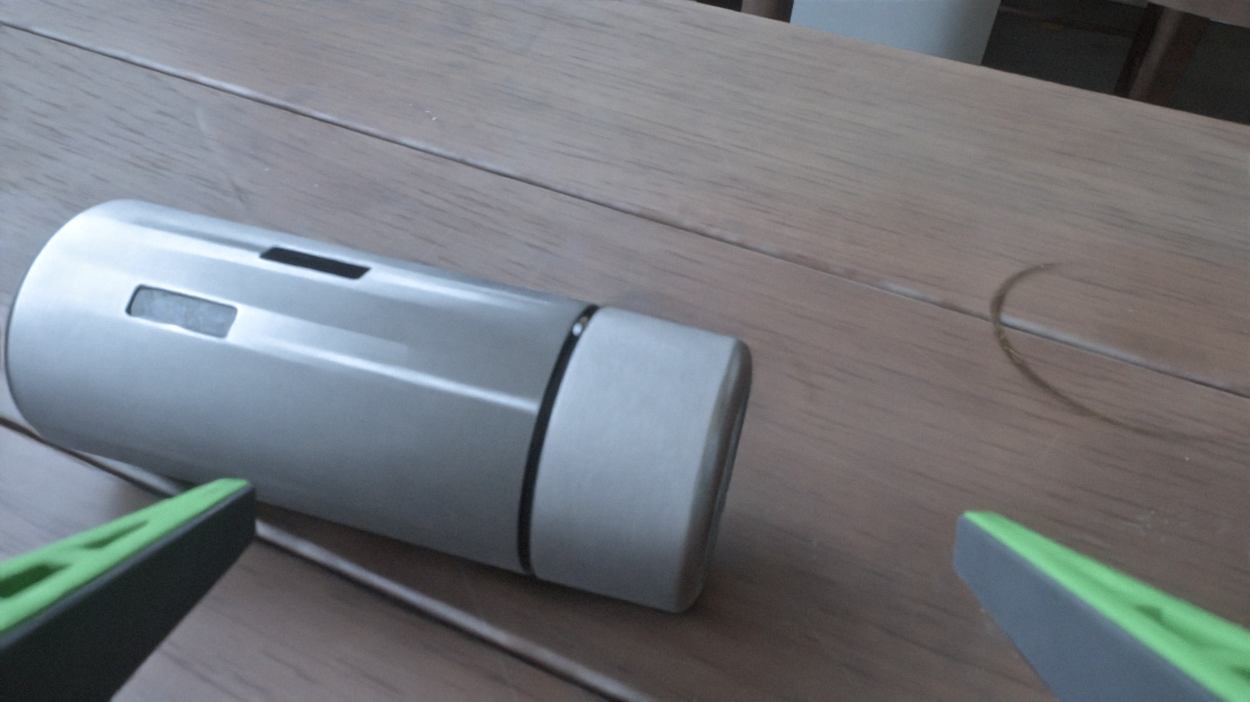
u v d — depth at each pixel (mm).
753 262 267
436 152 303
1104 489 210
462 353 156
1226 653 85
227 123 307
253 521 129
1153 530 202
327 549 185
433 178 290
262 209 272
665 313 247
